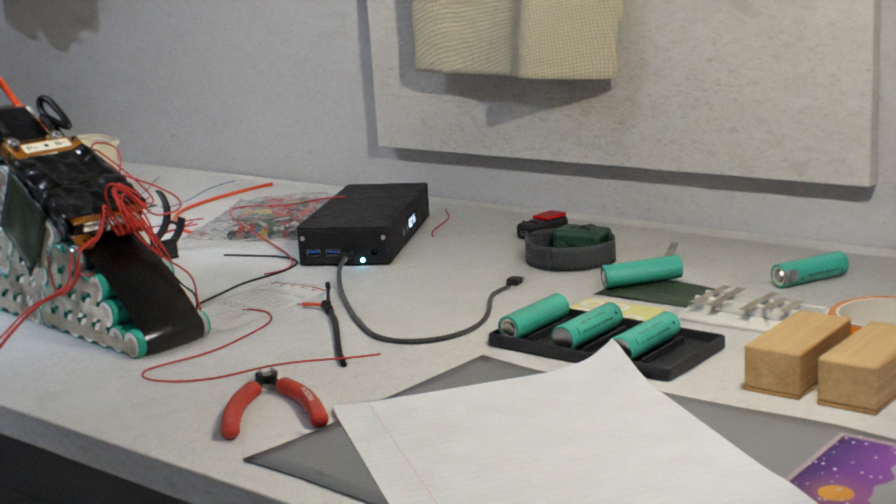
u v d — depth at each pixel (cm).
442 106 148.7
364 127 160.6
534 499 72.3
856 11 114.9
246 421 87.2
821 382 83.3
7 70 209.5
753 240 125.7
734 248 123.2
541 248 119.1
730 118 125.4
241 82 173.5
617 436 80.2
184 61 180.1
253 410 89.2
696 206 132.7
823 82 118.5
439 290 115.4
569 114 137.5
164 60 182.9
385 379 93.6
